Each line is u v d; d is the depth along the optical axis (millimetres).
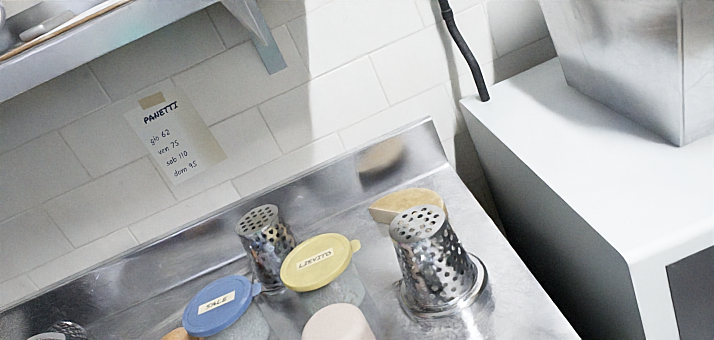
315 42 880
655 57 557
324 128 940
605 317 634
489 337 627
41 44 554
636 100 630
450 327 662
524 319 629
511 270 701
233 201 971
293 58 885
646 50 567
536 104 789
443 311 656
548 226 702
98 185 926
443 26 898
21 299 979
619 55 623
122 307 1003
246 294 747
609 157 620
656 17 526
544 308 630
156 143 908
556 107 759
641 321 523
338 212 985
